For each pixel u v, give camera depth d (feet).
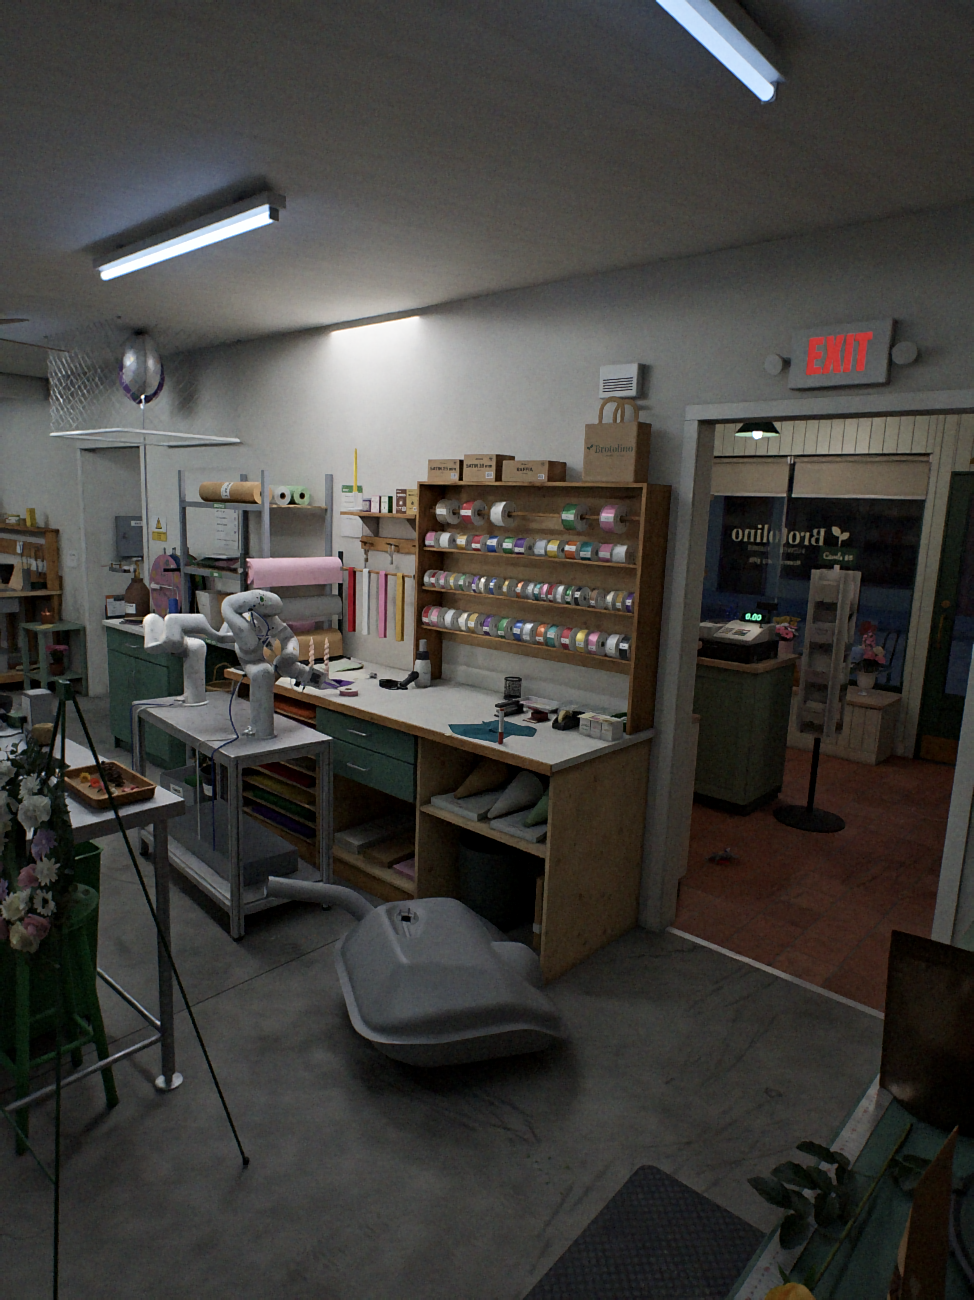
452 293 12.222
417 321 13.254
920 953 3.903
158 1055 8.522
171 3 5.271
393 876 11.858
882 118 6.433
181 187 8.413
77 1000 8.589
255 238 9.976
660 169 7.540
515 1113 7.891
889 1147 3.710
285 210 8.971
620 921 11.190
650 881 11.339
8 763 5.472
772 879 13.211
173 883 12.311
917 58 5.584
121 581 23.435
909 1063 3.915
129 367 15.551
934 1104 3.834
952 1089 3.786
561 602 11.324
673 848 11.335
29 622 25.421
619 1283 6.159
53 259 11.203
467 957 8.454
